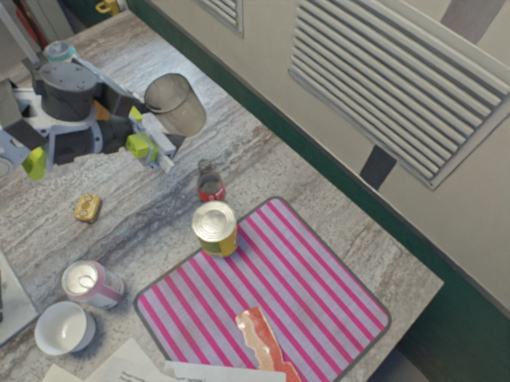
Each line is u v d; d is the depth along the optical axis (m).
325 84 0.732
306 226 0.679
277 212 0.690
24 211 0.670
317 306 0.607
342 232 0.680
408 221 0.820
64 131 0.402
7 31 2.260
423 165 0.666
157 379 0.541
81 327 0.568
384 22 0.532
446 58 0.493
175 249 0.648
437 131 0.585
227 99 0.831
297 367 0.559
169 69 0.872
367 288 0.626
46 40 2.057
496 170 0.547
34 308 0.576
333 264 0.645
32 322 0.574
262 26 0.792
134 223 0.669
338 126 0.809
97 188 0.702
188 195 0.704
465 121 0.533
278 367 0.545
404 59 0.541
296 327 0.589
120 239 0.653
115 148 0.481
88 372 0.543
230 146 0.766
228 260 0.640
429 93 0.554
